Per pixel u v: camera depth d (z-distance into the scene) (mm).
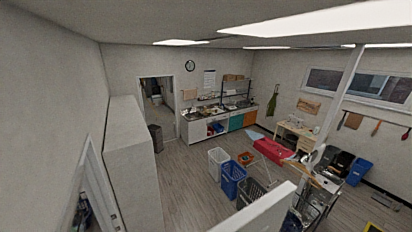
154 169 1597
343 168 3080
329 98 3355
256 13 523
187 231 2192
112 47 2911
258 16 565
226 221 532
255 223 578
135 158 1429
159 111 6557
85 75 1262
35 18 602
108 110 2131
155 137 3633
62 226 476
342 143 3291
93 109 1306
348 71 1691
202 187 2912
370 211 2535
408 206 2618
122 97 2738
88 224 2188
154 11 528
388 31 831
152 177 1621
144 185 1603
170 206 2540
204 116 4054
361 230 2255
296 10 477
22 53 474
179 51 3631
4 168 330
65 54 872
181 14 562
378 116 2745
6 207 316
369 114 2843
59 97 677
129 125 1717
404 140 2530
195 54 3879
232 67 4696
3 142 340
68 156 649
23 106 430
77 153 755
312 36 1132
